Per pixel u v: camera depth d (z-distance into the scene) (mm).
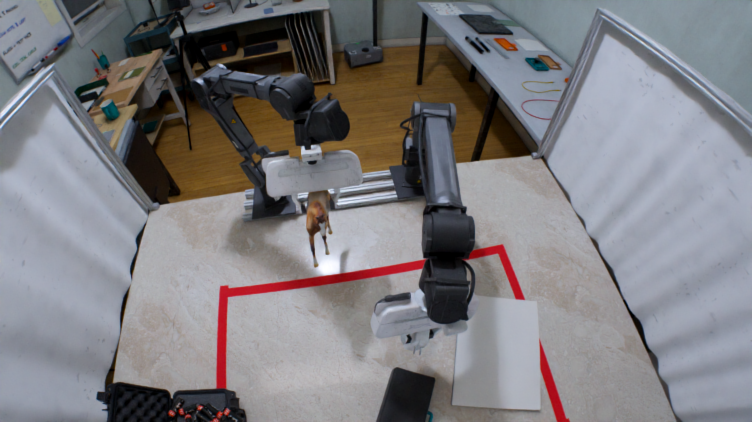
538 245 878
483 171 1062
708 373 479
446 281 411
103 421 556
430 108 597
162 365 669
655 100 580
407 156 887
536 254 860
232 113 761
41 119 526
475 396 627
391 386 609
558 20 1603
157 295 788
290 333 739
